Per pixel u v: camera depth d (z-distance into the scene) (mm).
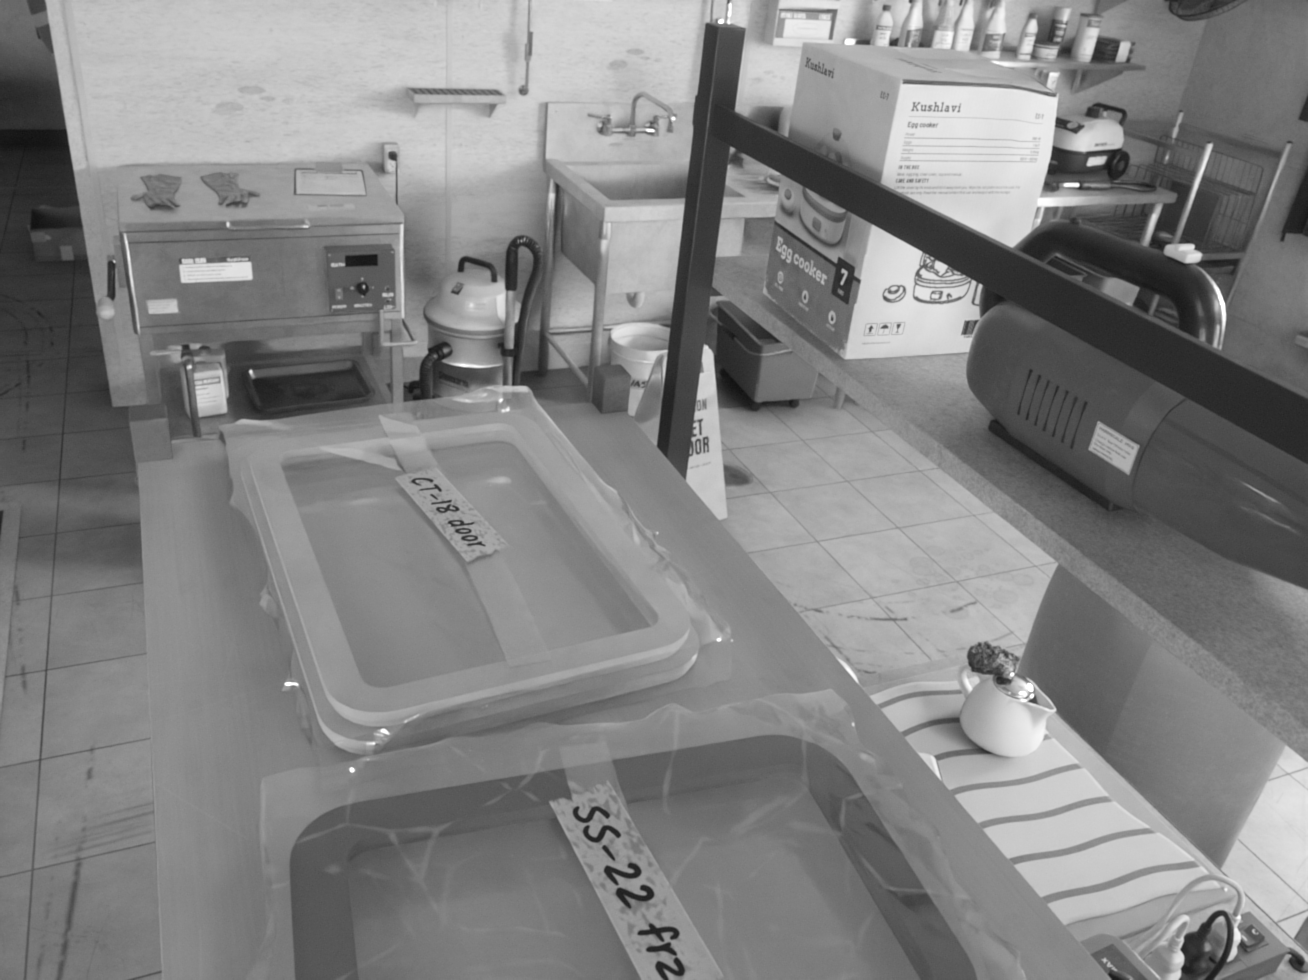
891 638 3210
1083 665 2023
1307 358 4851
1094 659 1999
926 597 3413
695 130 1069
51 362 4272
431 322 3835
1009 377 800
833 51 938
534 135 4116
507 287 3706
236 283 3286
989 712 1483
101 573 3133
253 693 693
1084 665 2021
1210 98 5141
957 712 1574
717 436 3604
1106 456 727
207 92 3610
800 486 3959
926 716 1560
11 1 6485
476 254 4261
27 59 6659
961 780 1454
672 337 1176
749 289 1093
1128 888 1319
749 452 4153
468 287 3800
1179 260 711
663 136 4295
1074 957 577
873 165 881
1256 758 1971
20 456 3646
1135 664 1939
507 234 4270
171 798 614
